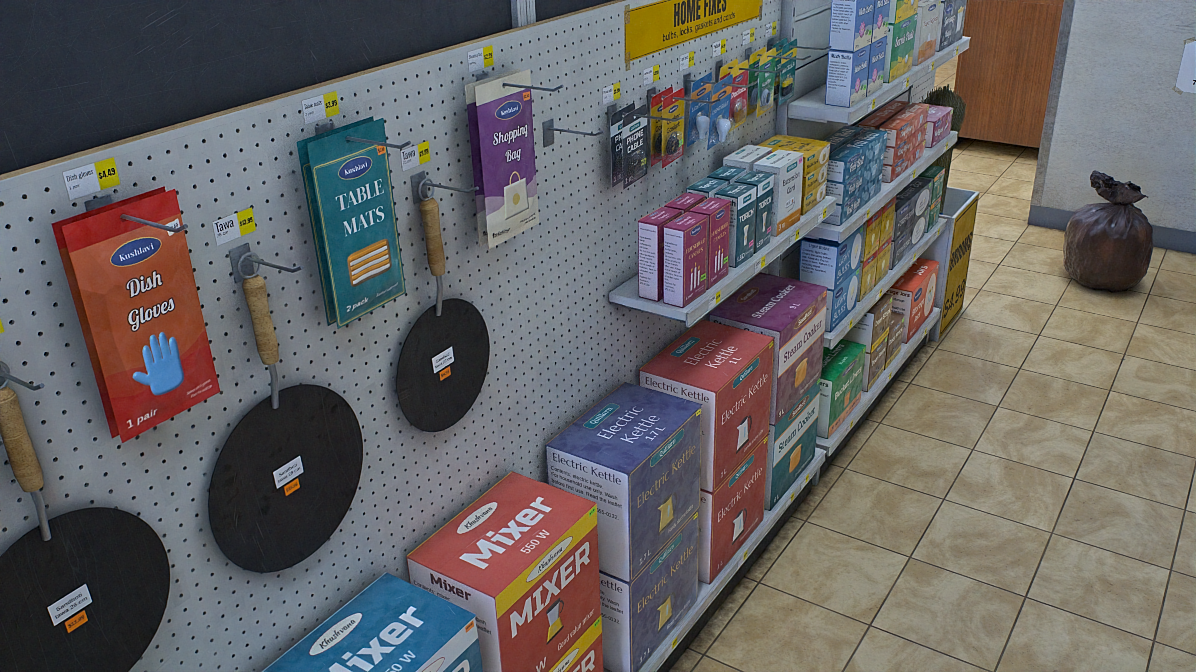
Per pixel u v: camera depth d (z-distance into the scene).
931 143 3.315
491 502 1.882
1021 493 3.002
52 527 1.172
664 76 2.134
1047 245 4.679
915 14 2.860
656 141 2.117
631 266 2.202
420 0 1.545
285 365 1.435
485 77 1.651
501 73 1.686
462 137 1.641
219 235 1.290
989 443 3.241
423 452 1.743
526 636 1.765
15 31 1.060
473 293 1.759
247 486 1.411
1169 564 2.703
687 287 2.059
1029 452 3.191
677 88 2.192
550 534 1.793
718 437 2.290
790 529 2.880
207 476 1.362
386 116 1.488
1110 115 4.530
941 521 2.894
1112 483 3.034
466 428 1.832
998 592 2.626
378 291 1.479
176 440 1.307
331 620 1.612
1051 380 3.585
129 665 1.294
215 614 1.429
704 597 2.424
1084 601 2.587
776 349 2.496
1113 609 2.558
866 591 2.644
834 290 2.812
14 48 1.063
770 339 2.432
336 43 1.428
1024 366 3.679
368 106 1.454
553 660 1.870
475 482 1.894
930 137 3.308
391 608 1.634
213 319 1.312
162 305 1.180
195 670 1.421
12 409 1.079
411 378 1.651
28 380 1.120
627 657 2.169
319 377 1.496
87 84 1.139
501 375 1.886
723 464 2.352
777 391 2.544
